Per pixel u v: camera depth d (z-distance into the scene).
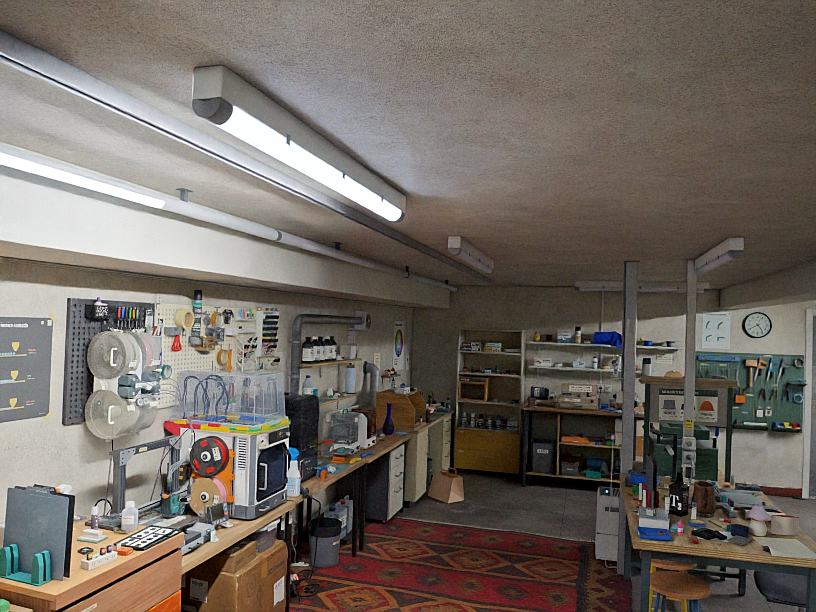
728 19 0.980
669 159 1.809
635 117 1.464
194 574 3.007
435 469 7.013
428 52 1.155
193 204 2.528
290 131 1.519
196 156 1.961
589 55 1.140
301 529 4.782
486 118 1.515
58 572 1.862
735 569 4.575
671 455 4.488
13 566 1.887
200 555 2.674
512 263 4.963
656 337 7.155
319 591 4.014
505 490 6.708
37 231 1.972
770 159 1.760
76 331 2.715
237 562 2.988
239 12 1.021
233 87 1.272
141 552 2.134
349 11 1.008
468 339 7.781
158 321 3.242
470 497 6.392
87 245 2.177
